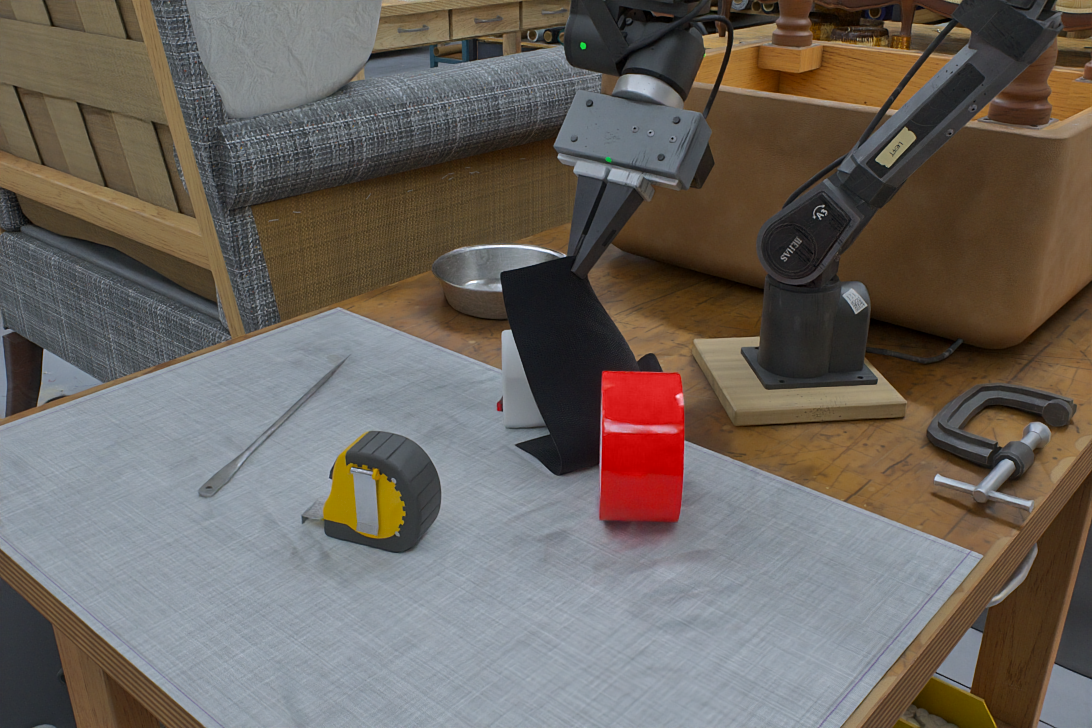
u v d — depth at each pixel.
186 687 0.581
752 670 0.596
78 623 0.654
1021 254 0.919
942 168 0.939
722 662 0.602
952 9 3.414
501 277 0.844
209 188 1.067
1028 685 1.410
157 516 0.738
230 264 1.112
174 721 0.595
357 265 1.231
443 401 0.903
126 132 1.194
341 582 0.670
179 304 1.289
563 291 0.851
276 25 1.052
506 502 0.757
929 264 0.976
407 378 0.945
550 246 1.292
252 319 1.138
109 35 1.117
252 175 1.062
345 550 0.702
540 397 0.809
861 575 0.678
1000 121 0.924
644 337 1.035
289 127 1.089
